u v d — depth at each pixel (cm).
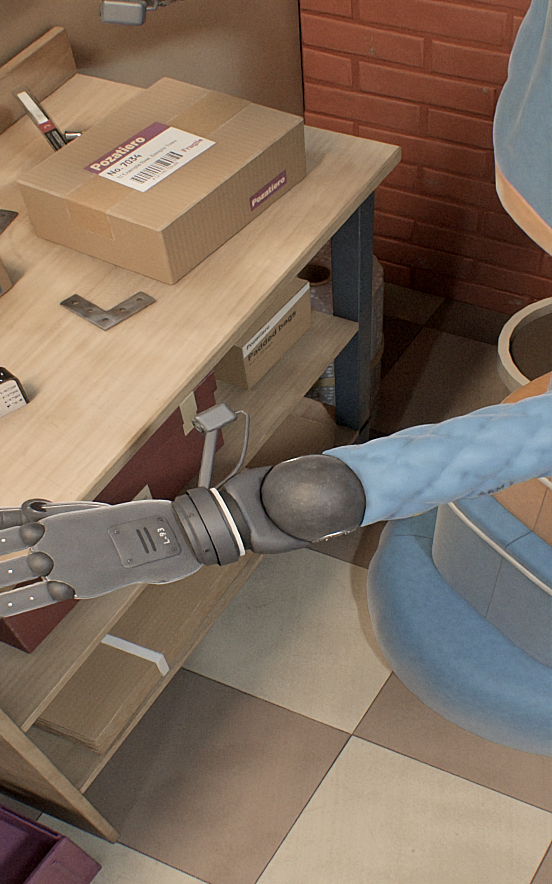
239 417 137.9
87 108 131.3
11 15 124.2
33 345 108.0
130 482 118.7
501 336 186.6
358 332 148.9
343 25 178.6
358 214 128.6
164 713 174.7
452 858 158.7
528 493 135.9
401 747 169.2
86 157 111.9
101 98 132.4
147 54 149.8
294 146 115.7
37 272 114.3
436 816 162.5
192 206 106.7
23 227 118.8
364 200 127.7
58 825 164.7
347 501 77.5
